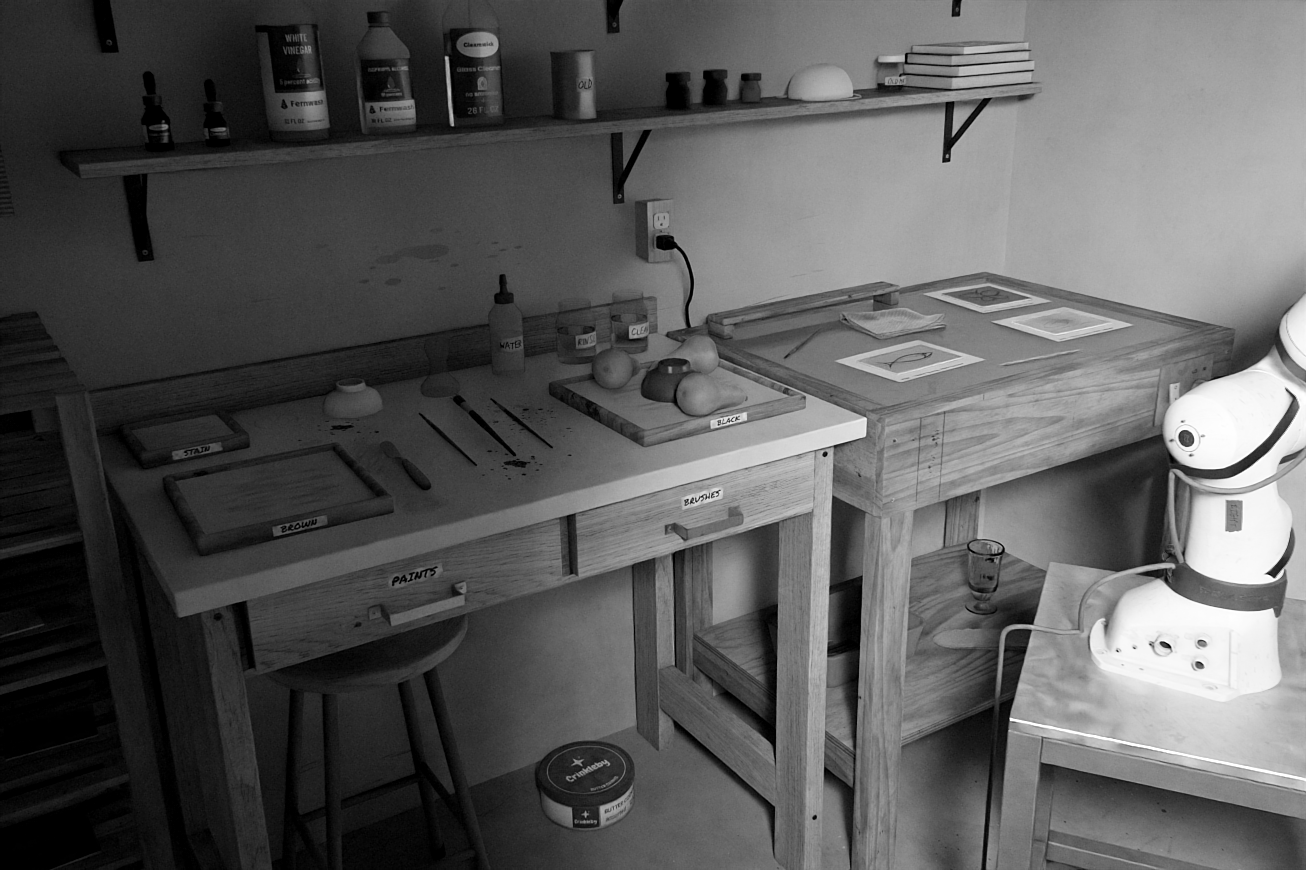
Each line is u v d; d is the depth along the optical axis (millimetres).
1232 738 1411
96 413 1847
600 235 2261
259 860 1567
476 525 1552
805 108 2218
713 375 2033
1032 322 2359
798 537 1969
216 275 1916
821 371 2120
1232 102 2311
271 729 2188
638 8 2173
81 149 1768
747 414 1851
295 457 1714
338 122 1949
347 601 1514
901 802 2384
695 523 1779
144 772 1585
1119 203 2562
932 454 1940
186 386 1905
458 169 2078
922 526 2967
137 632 2009
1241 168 2321
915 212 2665
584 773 2371
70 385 1472
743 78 2229
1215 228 2390
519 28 2066
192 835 2031
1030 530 2956
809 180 2485
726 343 2298
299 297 1995
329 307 2026
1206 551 1481
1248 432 1363
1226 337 2278
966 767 2486
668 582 2433
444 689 2360
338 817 1832
